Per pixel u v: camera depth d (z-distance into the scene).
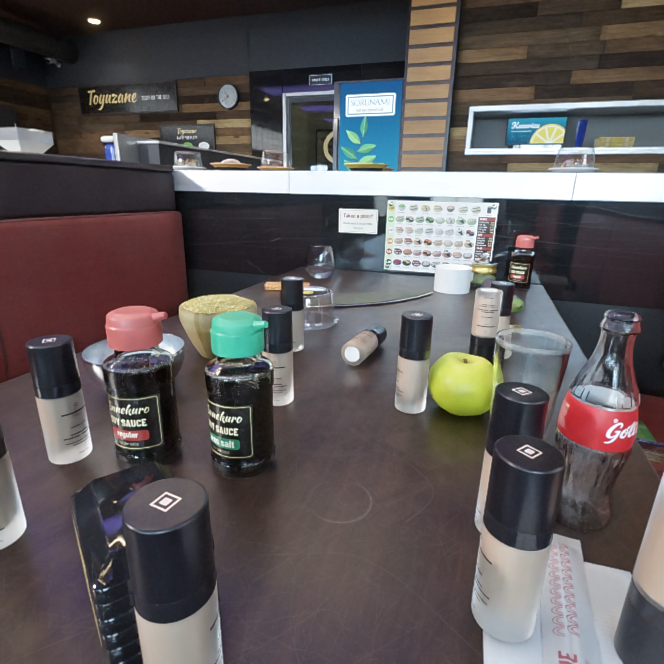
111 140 1.966
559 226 1.243
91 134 6.435
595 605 0.281
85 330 1.244
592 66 3.467
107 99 6.159
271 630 0.261
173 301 1.592
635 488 0.396
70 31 5.918
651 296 1.220
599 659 0.247
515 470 0.224
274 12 5.139
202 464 0.417
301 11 5.041
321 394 0.566
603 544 0.331
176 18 5.386
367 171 1.388
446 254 1.357
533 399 0.297
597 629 0.265
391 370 0.647
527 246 1.179
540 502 0.224
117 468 0.409
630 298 1.238
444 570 0.306
